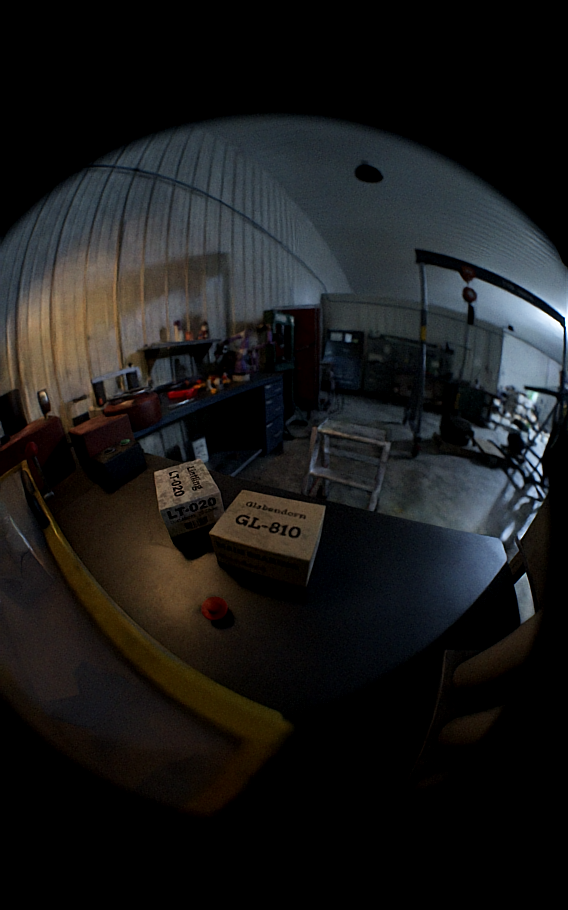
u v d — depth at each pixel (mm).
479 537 303
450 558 280
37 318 542
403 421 3599
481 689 80
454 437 2535
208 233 1352
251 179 1189
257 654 195
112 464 470
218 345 2165
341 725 111
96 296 848
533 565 190
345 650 193
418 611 218
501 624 148
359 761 63
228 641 208
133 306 1152
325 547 335
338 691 149
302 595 264
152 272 1133
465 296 1551
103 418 565
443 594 229
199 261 1466
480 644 141
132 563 296
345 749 82
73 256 501
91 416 1014
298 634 217
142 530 363
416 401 2710
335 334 5336
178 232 1083
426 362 4598
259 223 1874
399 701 121
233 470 1908
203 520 350
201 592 266
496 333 3047
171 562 307
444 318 3759
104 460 452
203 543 345
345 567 299
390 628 207
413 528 352
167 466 569
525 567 213
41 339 637
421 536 333
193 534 352
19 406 410
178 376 1816
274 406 2231
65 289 613
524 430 3609
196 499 327
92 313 890
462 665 118
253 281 2309
